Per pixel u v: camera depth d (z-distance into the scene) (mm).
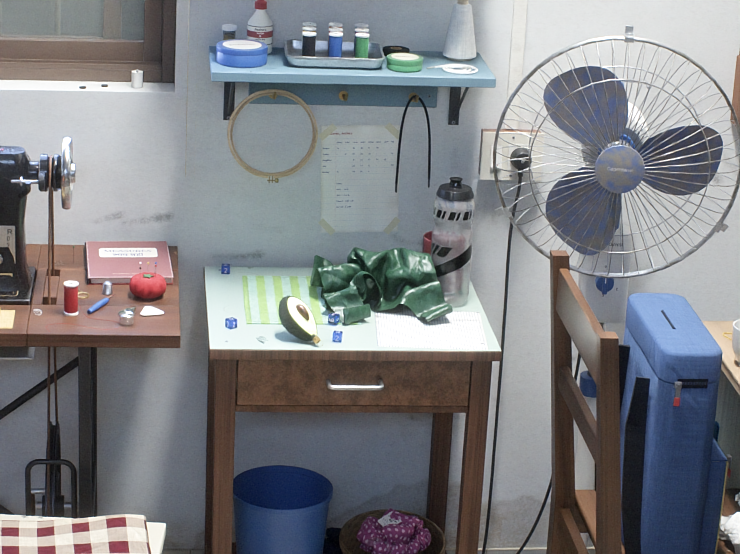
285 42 3569
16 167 3356
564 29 3674
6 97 3605
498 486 3974
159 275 3445
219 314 3494
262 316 3488
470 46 3586
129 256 3597
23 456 3844
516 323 3860
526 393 3912
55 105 3620
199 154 3680
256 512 3576
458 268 3557
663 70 3721
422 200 3756
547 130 3736
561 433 3438
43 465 3855
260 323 3457
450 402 3436
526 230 3798
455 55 3583
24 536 3209
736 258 3864
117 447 3858
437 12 3638
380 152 3715
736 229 3844
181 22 3594
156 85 3679
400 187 3743
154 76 3693
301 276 3698
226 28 3554
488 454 3948
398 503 3963
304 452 3904
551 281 3362
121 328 3295
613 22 3679
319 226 3751
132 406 3833
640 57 3707
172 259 3637
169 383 3825
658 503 3151
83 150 3653
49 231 3389
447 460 3876
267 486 3736
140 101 3634
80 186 3676
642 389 3152
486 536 3955
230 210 3722
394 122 3699
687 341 3116
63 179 3344
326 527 3964
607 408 3012
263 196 3720
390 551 3639
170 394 3833
